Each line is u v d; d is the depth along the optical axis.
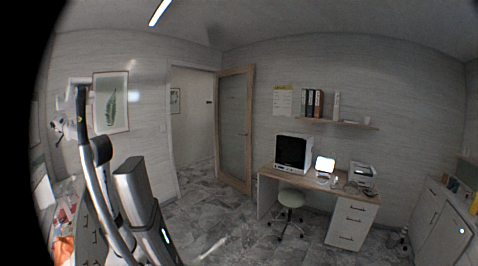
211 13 1.140
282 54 1.857
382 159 1.454
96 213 0.616
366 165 1.447
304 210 2.087
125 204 0.320
